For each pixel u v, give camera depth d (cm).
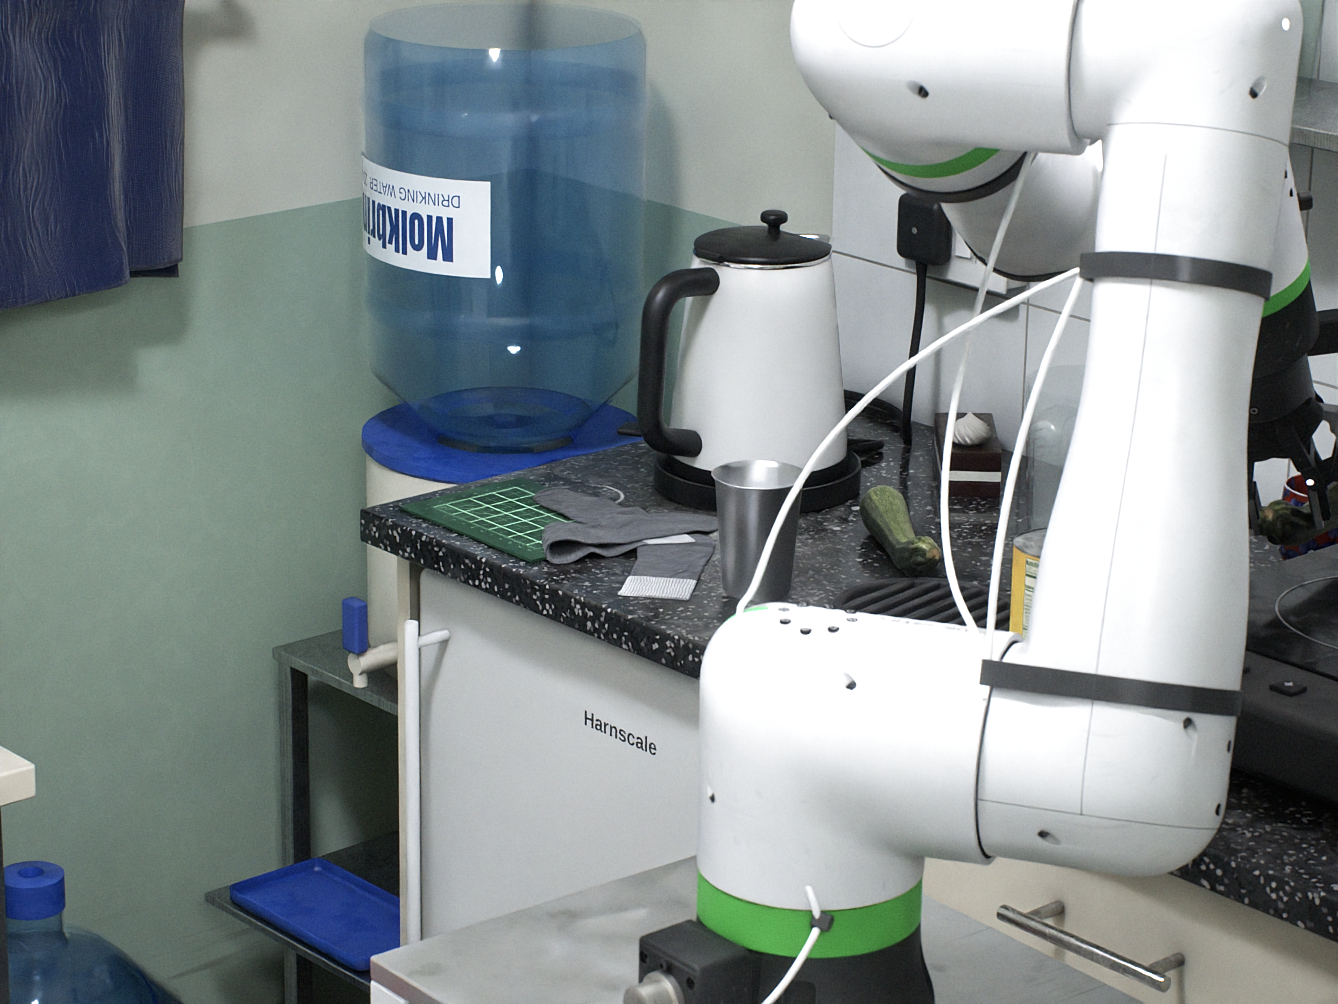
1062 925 244.6
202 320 335.9
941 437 304.1
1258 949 231.1
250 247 337.6
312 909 340.3
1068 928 244.2
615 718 280.1
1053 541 197.9
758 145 332.4
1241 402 197.1
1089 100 198.0
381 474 331.2
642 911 223.5
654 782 278.0
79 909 343.2
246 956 359.2
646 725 277.3
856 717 197.4
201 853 351.9
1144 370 195.4
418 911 300.1
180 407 336.6
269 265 339.7
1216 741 195.4
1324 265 283.6
